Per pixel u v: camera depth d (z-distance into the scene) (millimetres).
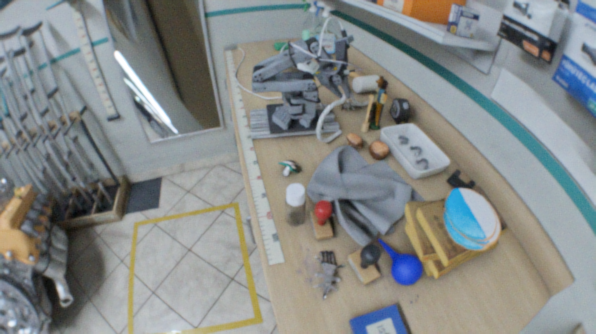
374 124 666
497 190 459
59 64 918
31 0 591
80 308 983
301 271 393
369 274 371
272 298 361
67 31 827
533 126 344
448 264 339
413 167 521
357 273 381
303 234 442
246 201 1566
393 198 485
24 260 621
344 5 955
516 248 396
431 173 534
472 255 386
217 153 1718
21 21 628
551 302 310
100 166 1467
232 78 887
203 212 1498
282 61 485
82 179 1223
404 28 659
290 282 380
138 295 1101
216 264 1264
